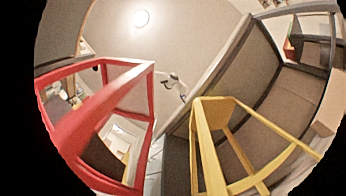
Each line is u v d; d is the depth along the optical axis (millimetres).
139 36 2034
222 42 2364
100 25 1697
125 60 418
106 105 108
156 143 576
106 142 1928
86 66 247
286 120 369
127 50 2057
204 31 2238
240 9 2105
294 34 326
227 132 489
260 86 667
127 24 1898
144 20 1877
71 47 270
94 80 2017
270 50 603
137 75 264
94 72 1966
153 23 2017
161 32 2101
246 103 682
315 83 233
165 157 399
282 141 283
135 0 1766
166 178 237
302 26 456
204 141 193
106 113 103
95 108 77
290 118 344
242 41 505
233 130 722
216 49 2385
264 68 630
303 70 366
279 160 63
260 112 654
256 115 319
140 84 488
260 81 653
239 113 698
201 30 2223
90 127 53
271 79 676
